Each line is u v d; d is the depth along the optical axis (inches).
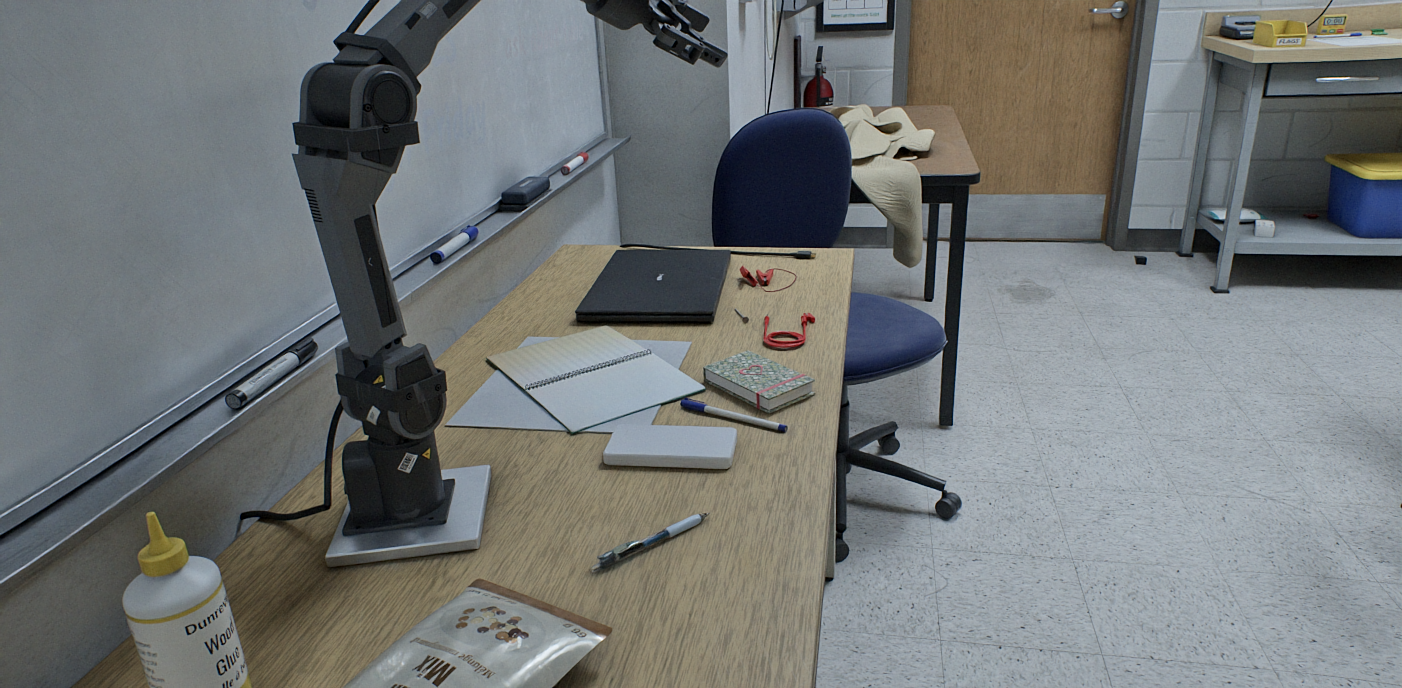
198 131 34.65
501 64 61.92
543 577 33.90
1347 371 114.36
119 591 32.40
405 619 32.05
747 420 44.22
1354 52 124.35
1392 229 136.31
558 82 72.86
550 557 35.00
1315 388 110.38
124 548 32.53
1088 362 119.22
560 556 35.04
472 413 46.28
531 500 38.74
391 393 33.71
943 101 161.25
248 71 37.29
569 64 75.33
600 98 83.85
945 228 169.39
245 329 37.58
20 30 27.79
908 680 68.60
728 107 86.93
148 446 32.37
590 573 34.00
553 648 27.98
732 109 88.66
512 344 54.75
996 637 72.56
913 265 94.57
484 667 26.89
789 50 141.64
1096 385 112.99
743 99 95.62
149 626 24.87
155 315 32.85
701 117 87.70
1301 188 153.15
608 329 55.87
